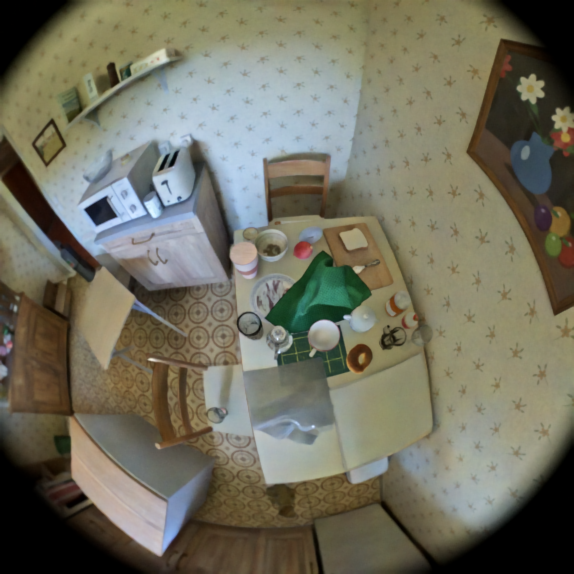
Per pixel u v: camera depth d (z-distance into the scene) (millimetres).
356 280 775
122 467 267
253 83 704
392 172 783
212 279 1460
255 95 771
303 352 665
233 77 648
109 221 786
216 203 1346
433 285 634
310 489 743
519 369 152
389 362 630
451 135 359
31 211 1428
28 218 606
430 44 167
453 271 515
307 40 479
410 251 773
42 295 975
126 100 514
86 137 538
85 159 662
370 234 889
